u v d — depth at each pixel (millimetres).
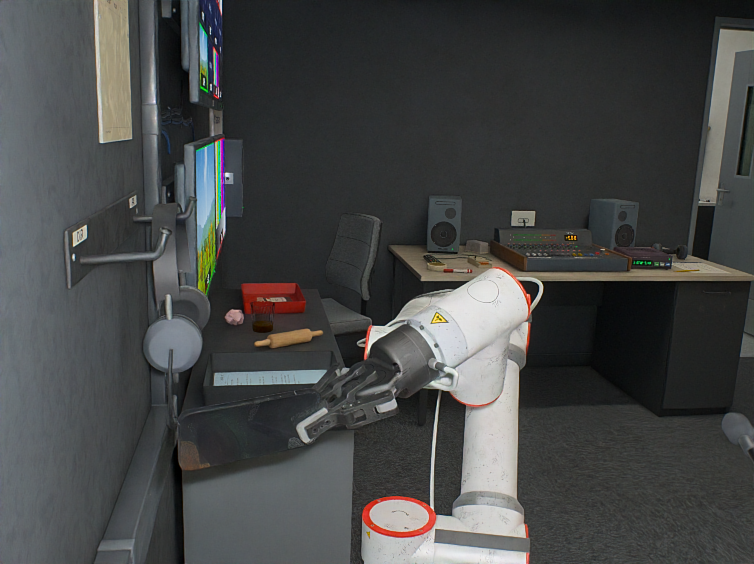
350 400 769
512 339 1254
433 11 3763
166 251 1003
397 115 3850
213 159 1824
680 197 4228
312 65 3722
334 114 3795
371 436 3261
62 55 692
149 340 998
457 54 3832
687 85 4084
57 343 677
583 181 4106
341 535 1713
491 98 3914
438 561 1058
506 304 842
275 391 1677
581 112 4015
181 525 1774
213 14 1807
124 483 995
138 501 950
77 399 752
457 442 3229
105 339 893
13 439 553
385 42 3757
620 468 3028
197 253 1325
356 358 4101
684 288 3436
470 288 850
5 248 536
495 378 914
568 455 3136
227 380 1823
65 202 706
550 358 4303
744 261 5198
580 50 3937
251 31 3637
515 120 3963
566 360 4324
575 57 3941
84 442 782
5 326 536
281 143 3782
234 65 3659
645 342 3722
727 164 5386
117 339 970
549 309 4245
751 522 2628
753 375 4284
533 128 3990
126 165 1036
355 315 3556
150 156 1179
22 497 573
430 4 3753
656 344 3618
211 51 1734
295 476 1660
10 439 546
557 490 2824
